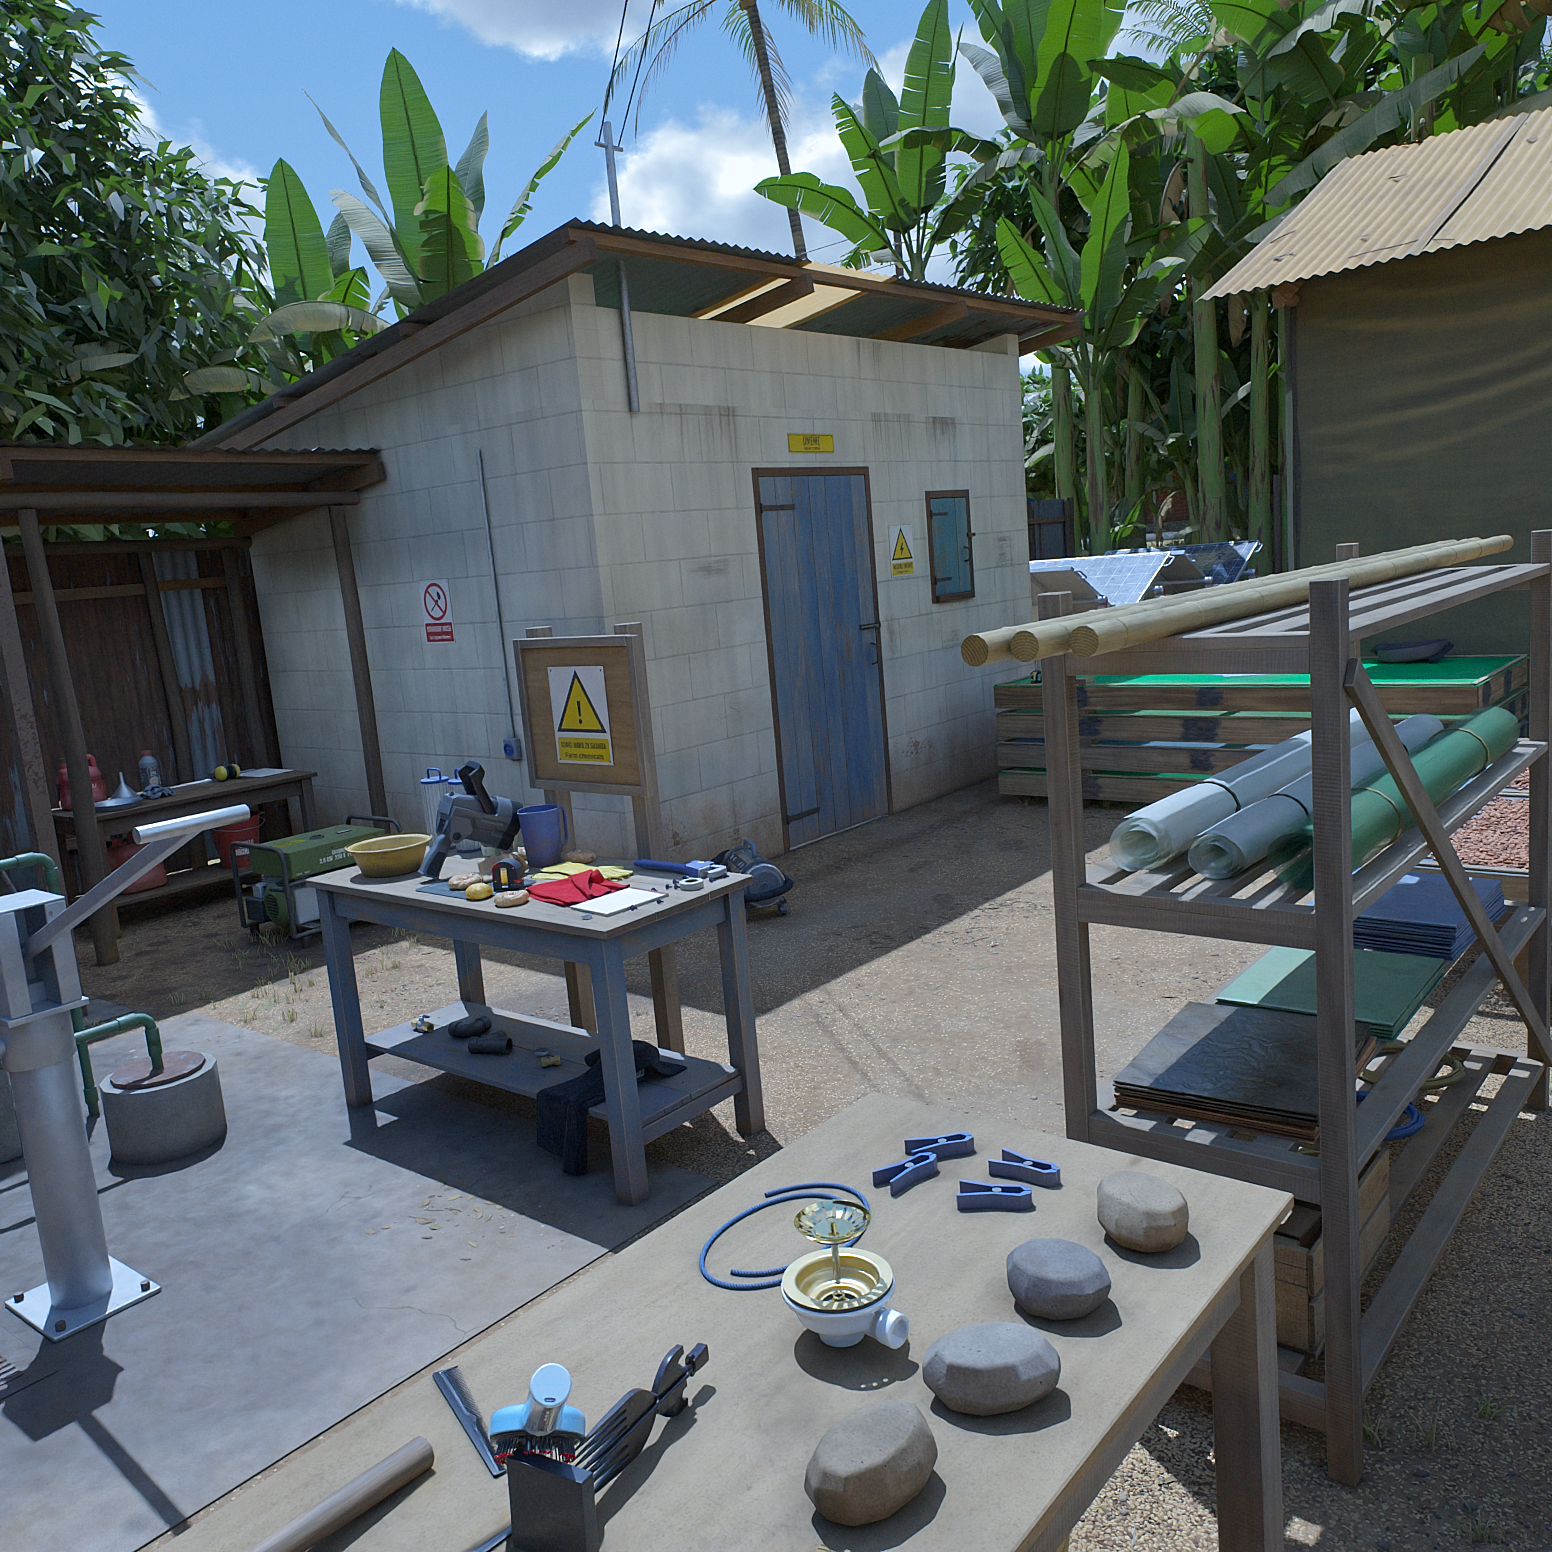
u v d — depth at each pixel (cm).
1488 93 1343.3
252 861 621.7
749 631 677.6
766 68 3008.5
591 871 363.8
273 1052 467.1
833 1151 178.4
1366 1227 251.0
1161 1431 235.7
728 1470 118.4
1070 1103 240.1
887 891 612.5
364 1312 295.2
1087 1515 217.4
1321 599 196.2
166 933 650.3
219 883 753.8
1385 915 312.3
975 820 748.1
